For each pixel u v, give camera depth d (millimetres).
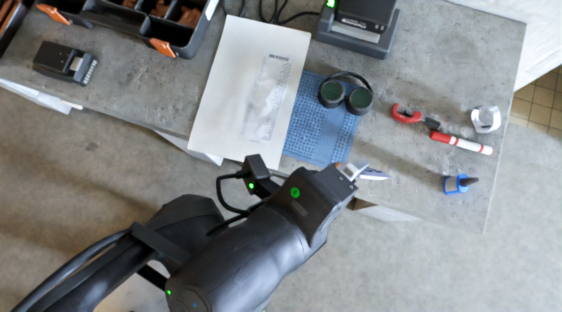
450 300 1368
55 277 196
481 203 684
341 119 723
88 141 1534
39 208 1468
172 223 376
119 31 728
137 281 822
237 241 316
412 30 774
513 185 1470
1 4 797
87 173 1501
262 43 768
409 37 770
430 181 696
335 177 419
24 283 1399
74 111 1568
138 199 1473
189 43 713
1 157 1521
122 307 809
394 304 1367
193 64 760
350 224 1440
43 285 187
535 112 1544
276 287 327
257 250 313
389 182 696
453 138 696
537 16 752
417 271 1394
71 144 1532
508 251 1408
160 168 1503
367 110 704
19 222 1455
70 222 1453
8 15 774
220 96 740
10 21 758
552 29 772
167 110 736
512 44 764
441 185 693
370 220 1443
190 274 289
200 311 278
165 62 762
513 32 770
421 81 746
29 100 1582
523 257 1403
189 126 727
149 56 766
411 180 696
